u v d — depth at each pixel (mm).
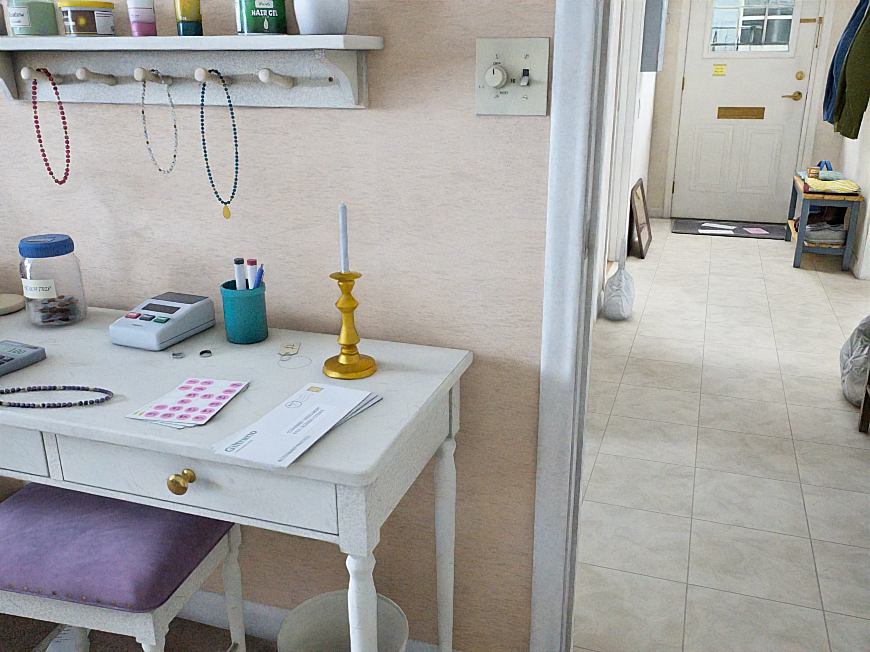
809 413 2855
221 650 1722
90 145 1505
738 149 5967
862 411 2691
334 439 1040
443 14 1216
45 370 1273
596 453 2569
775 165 5916
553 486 1401
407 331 1410
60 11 1434
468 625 1573
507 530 1473
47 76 1429
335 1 1164
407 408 1131
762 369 3256
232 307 1361
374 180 1339
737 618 1816
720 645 1733
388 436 1048
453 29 1218
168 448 1046
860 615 1827
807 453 2568
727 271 4740
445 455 1384
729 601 1872
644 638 1754
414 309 1391
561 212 1240
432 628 1606
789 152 5862
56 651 1721
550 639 1509
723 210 6138
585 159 1207
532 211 1267
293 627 1438
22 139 1553
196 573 1335
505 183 1267
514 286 1317
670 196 6221
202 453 1029
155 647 1231
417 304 1386
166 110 1427
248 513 1088
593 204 1270
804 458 2536
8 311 1544
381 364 1294
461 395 1415
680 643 1739
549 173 1226
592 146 1217
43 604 1260
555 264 1268
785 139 5843
